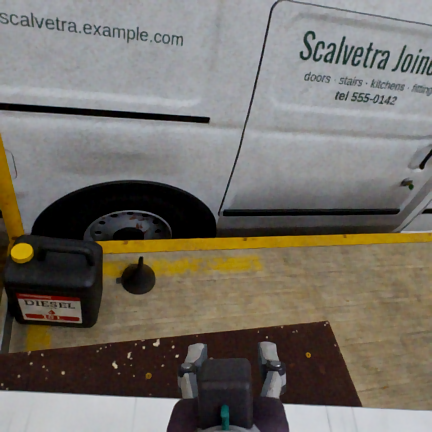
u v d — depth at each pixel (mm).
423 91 1605
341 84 1494
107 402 413
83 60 1226
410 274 1769
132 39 1223
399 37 1441
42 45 1173
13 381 419
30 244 1129
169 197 1771
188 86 1359
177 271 1501
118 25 1191
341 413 461
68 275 1092
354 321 1533
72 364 444
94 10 1153
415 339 1542
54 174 1473
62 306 1151
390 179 1915
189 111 1410
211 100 1403
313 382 494
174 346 484
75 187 1543
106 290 1383
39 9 1118
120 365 455
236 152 1581
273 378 228
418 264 1823
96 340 1261
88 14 1155
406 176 1923
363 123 1626
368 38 1412
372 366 1422
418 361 1479
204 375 170
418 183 1987
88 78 1263
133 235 1882
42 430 384
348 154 1723
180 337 494
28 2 1102
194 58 1306
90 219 1741
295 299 1539
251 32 1293
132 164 1514
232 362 182
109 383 440
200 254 1579
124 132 1406
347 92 1522
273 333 527
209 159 1577
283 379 241
